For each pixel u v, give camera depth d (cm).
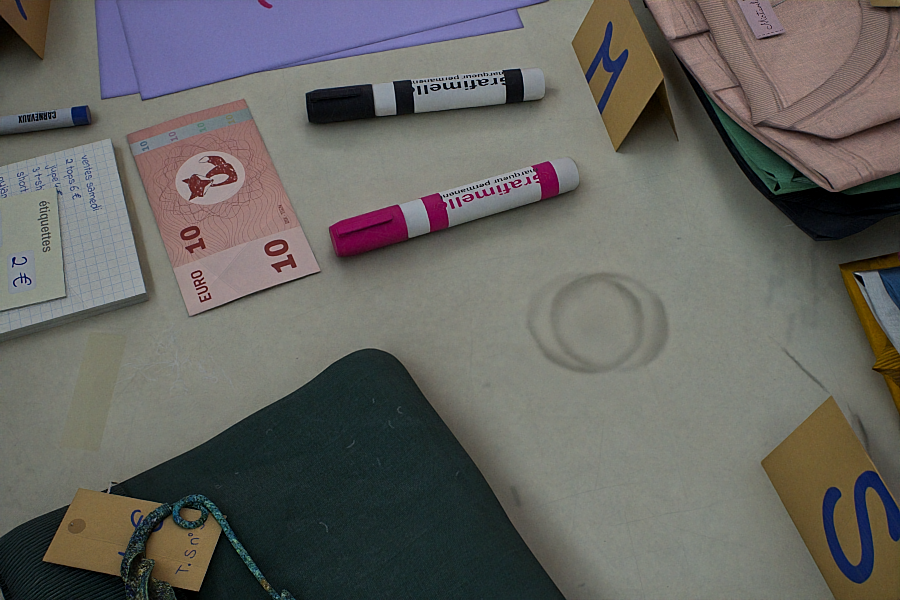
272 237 53.2
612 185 55.3
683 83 59.3
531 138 57.0
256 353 49.7
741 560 44.2
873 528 41.2
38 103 58.5
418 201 52.5
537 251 52.9
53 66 60.0
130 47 60.7
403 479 42.5
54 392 48.6
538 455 46.9
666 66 60.0
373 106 56.5
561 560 44.3
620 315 50.9
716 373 49.1
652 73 53.2
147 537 40.7
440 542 40.2
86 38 61.3
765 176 51.9
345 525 41.7
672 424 47.7
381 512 41.8
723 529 45.0
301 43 60.9
